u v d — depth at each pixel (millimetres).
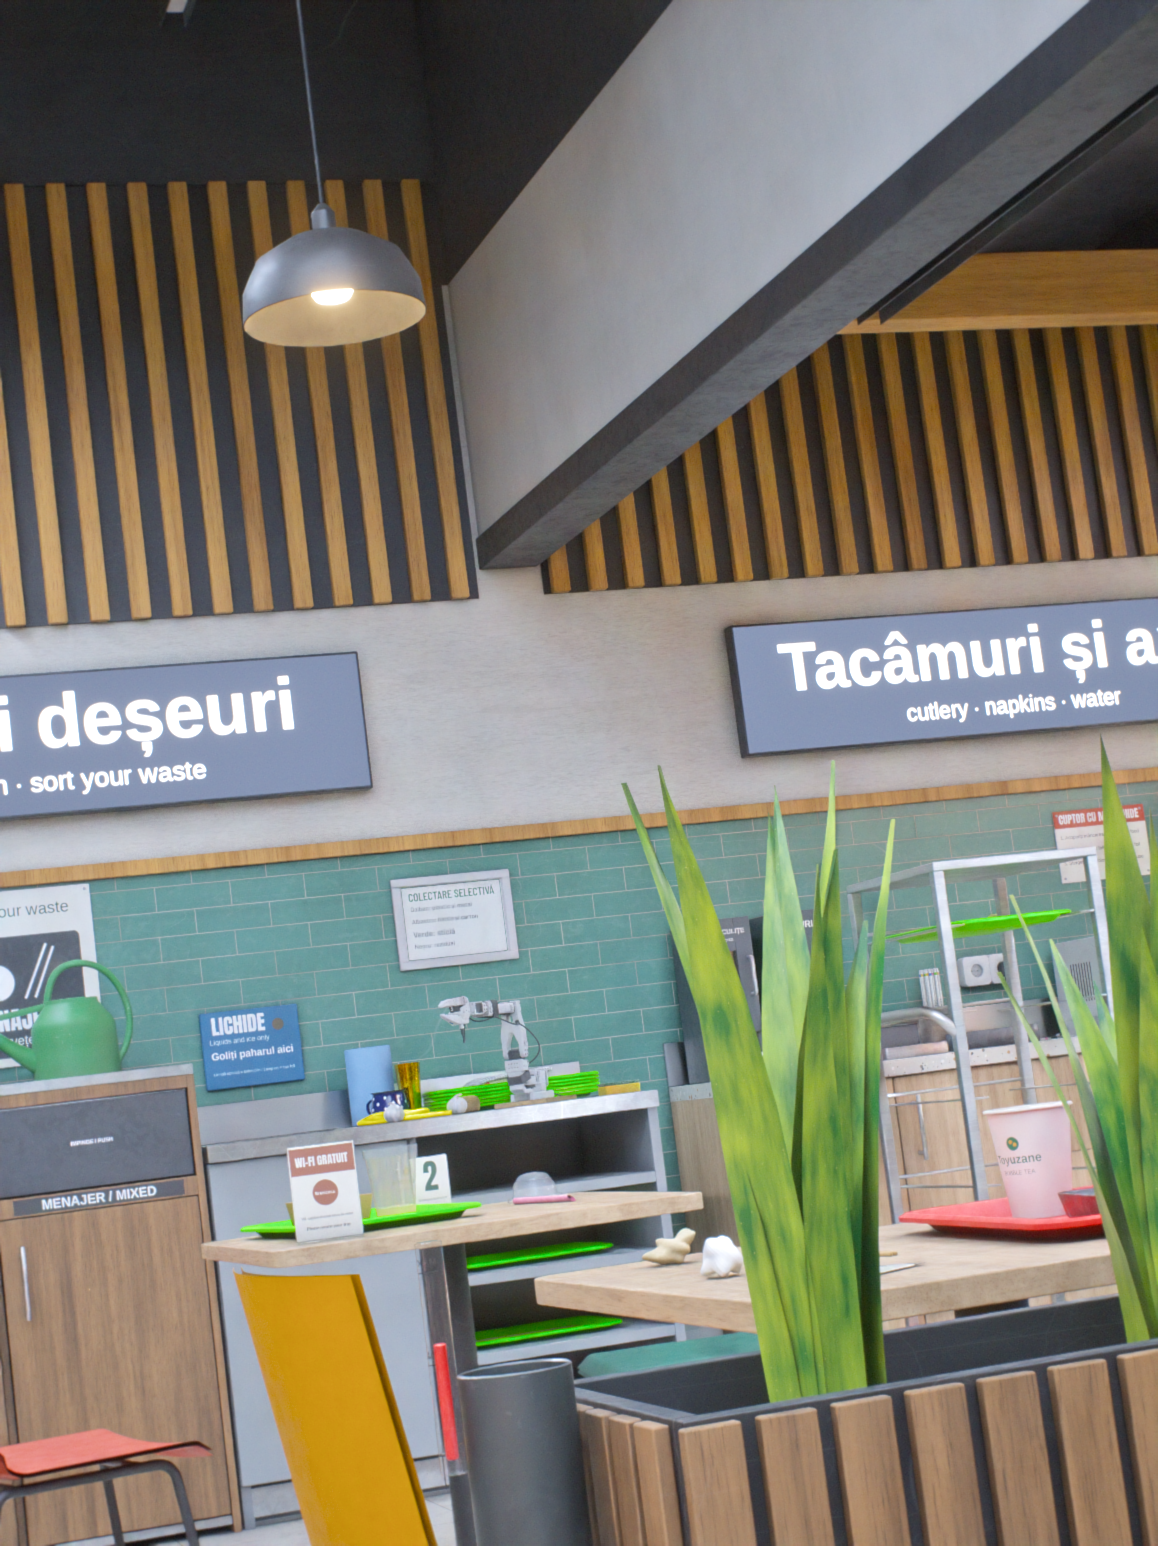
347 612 7288
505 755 7364
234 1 7433
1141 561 8057
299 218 7376
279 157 7406
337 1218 4174
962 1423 1660
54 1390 6172
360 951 7154
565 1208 4278
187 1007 6993
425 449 7418
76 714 6973
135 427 7180
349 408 7369
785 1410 1639
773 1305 1801
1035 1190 2643
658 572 7574
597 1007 7330
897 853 7667
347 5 7533
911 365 7913
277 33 7457
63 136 7229
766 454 7697
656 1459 1636
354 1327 2176
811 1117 1785
